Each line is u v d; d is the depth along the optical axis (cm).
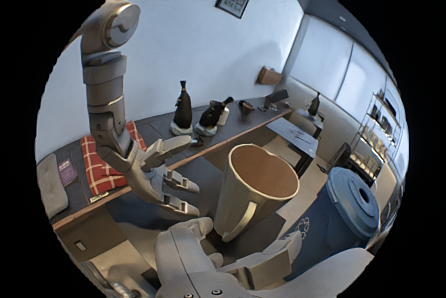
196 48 109.5
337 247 57.3
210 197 46.4
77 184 52.3
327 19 161.5
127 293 31.5
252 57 175.1
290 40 227.2
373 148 177.3
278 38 192.9
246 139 155.9
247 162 36.7
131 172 24.9
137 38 69.5
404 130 122.7
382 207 115.8
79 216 42.4
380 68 138.1
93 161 61.0
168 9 68.9
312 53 225.8
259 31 151.8
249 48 159.6
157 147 24.4
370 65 157.1
